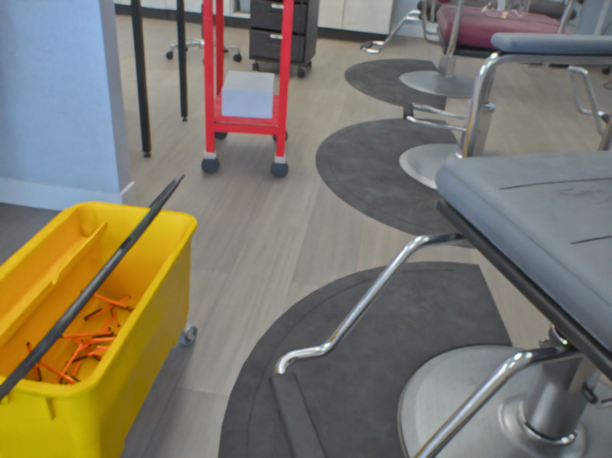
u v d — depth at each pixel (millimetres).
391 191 2131
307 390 1213
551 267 735
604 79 4197
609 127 1145
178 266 1095
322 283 1581
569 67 1993
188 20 4704
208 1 1819
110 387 834
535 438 1084
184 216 1161
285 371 978
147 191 1977
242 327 1388
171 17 4709
